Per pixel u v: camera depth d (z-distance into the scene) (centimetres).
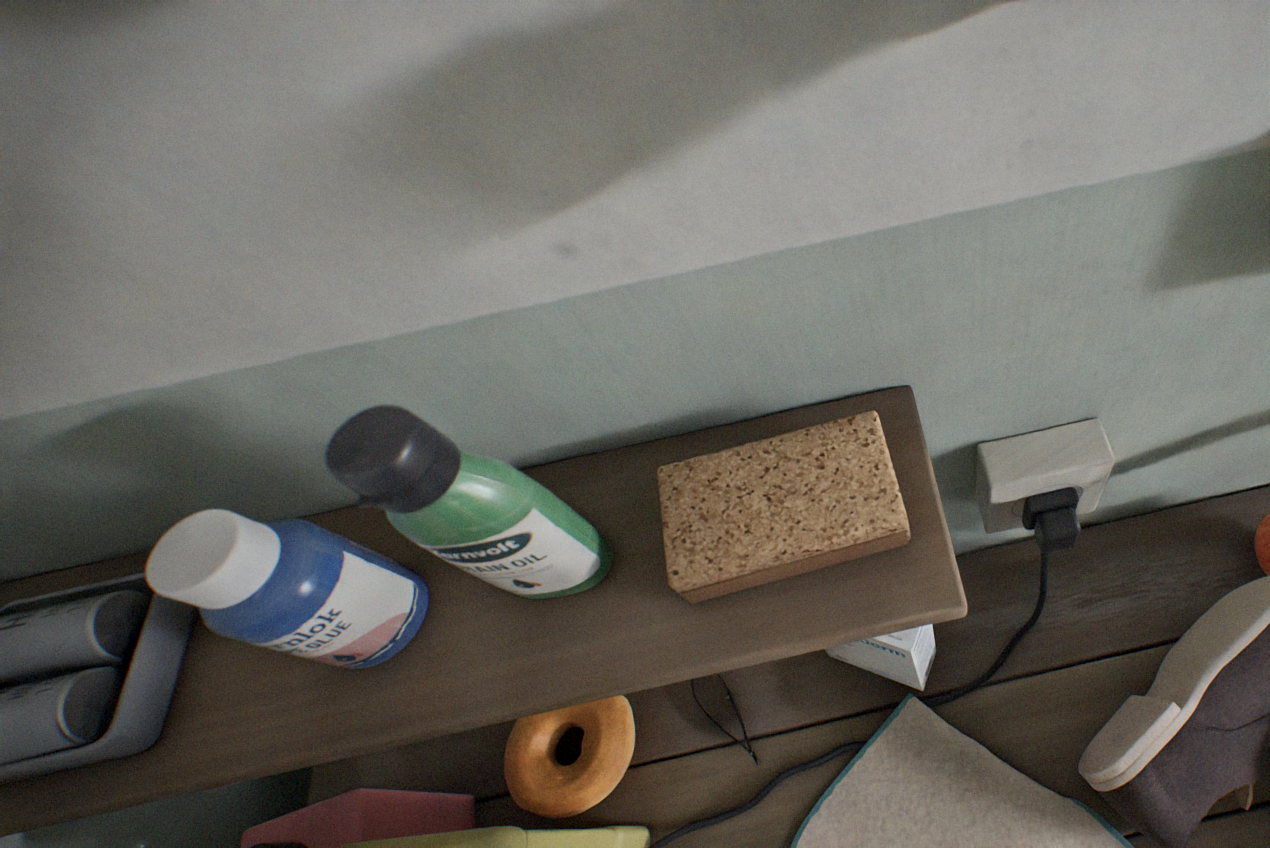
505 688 32.0
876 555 33.6
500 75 20.4
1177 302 37.2
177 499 34.3
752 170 24.9
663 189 24.8
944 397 40.7
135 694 31.4
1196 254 34.0
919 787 54.7
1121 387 43.9
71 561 37.0
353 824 45.1
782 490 32.4
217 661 33.7
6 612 33.7
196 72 18.8
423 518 25.7
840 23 21.1
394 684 32.5
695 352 32.8
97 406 28.1
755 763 56.7
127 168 20.5
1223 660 49.6
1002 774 54.2
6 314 23.8
